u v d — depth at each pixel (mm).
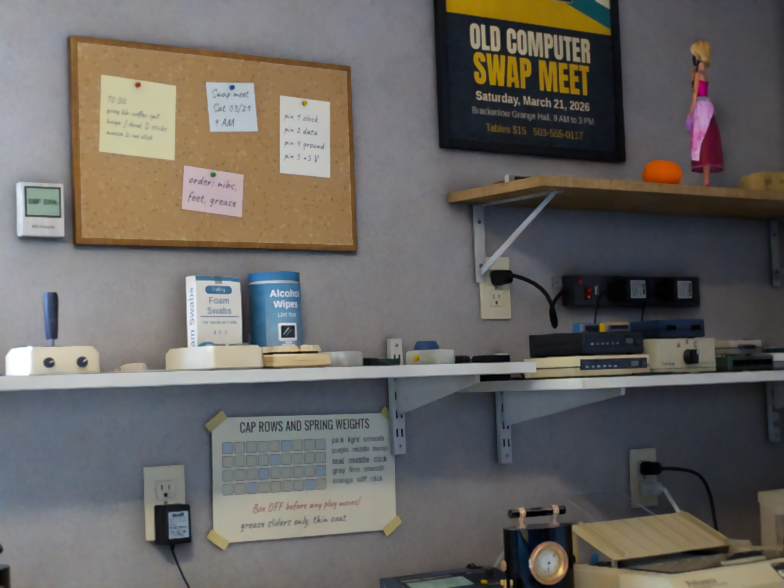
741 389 3221
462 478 2767
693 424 3129
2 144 2293
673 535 2726
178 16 2485
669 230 3124
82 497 2332
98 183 2365
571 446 2927
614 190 2680
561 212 2952
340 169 2634
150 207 2415
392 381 2669
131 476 2382
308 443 2572
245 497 2494
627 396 3023
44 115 2336
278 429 2540
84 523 2331
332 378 2311
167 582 2406
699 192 2799
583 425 2949
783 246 3331
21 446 2280
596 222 3005
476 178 2832
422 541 2705
